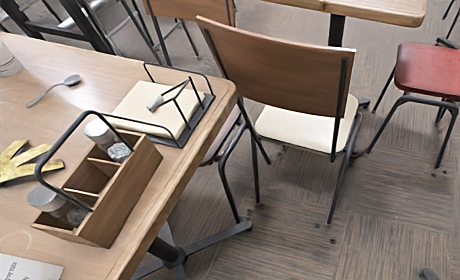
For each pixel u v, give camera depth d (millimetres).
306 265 1161
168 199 436
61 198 320
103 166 404
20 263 321
